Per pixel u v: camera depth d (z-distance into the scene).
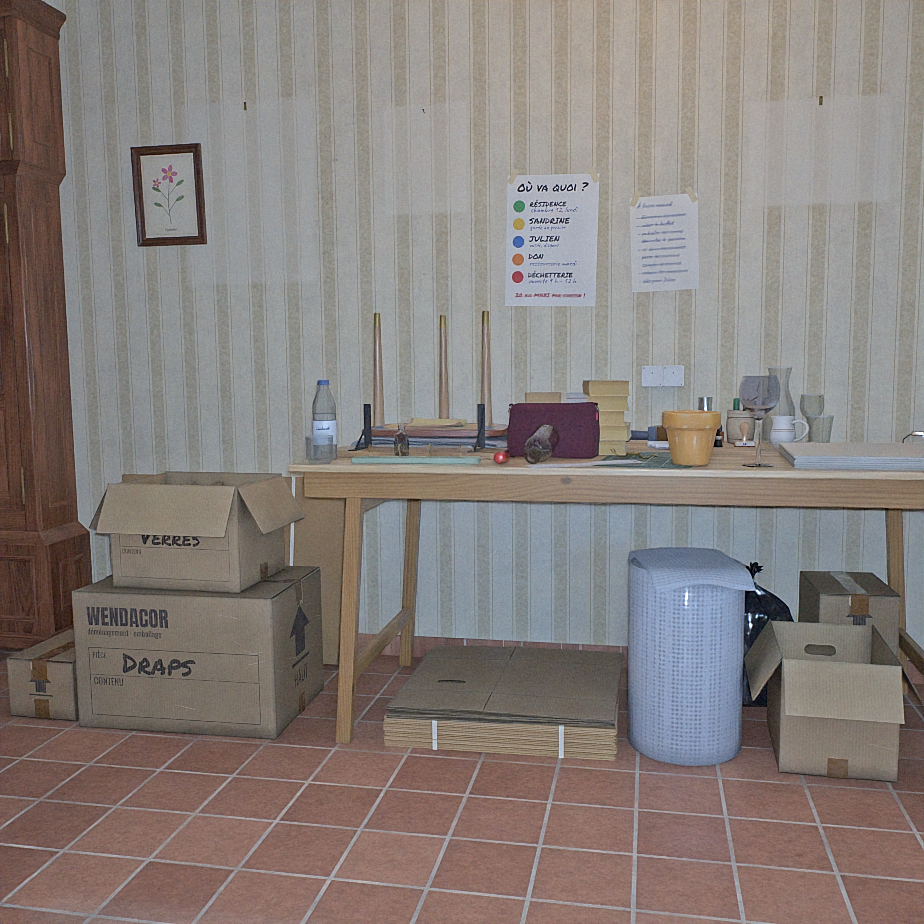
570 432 2.467
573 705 2.456
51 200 3.245
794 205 2.847
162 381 3.327
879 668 2.216
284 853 1.950
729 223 2.890
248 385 3.264
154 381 3.333
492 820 2.082
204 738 2.556
